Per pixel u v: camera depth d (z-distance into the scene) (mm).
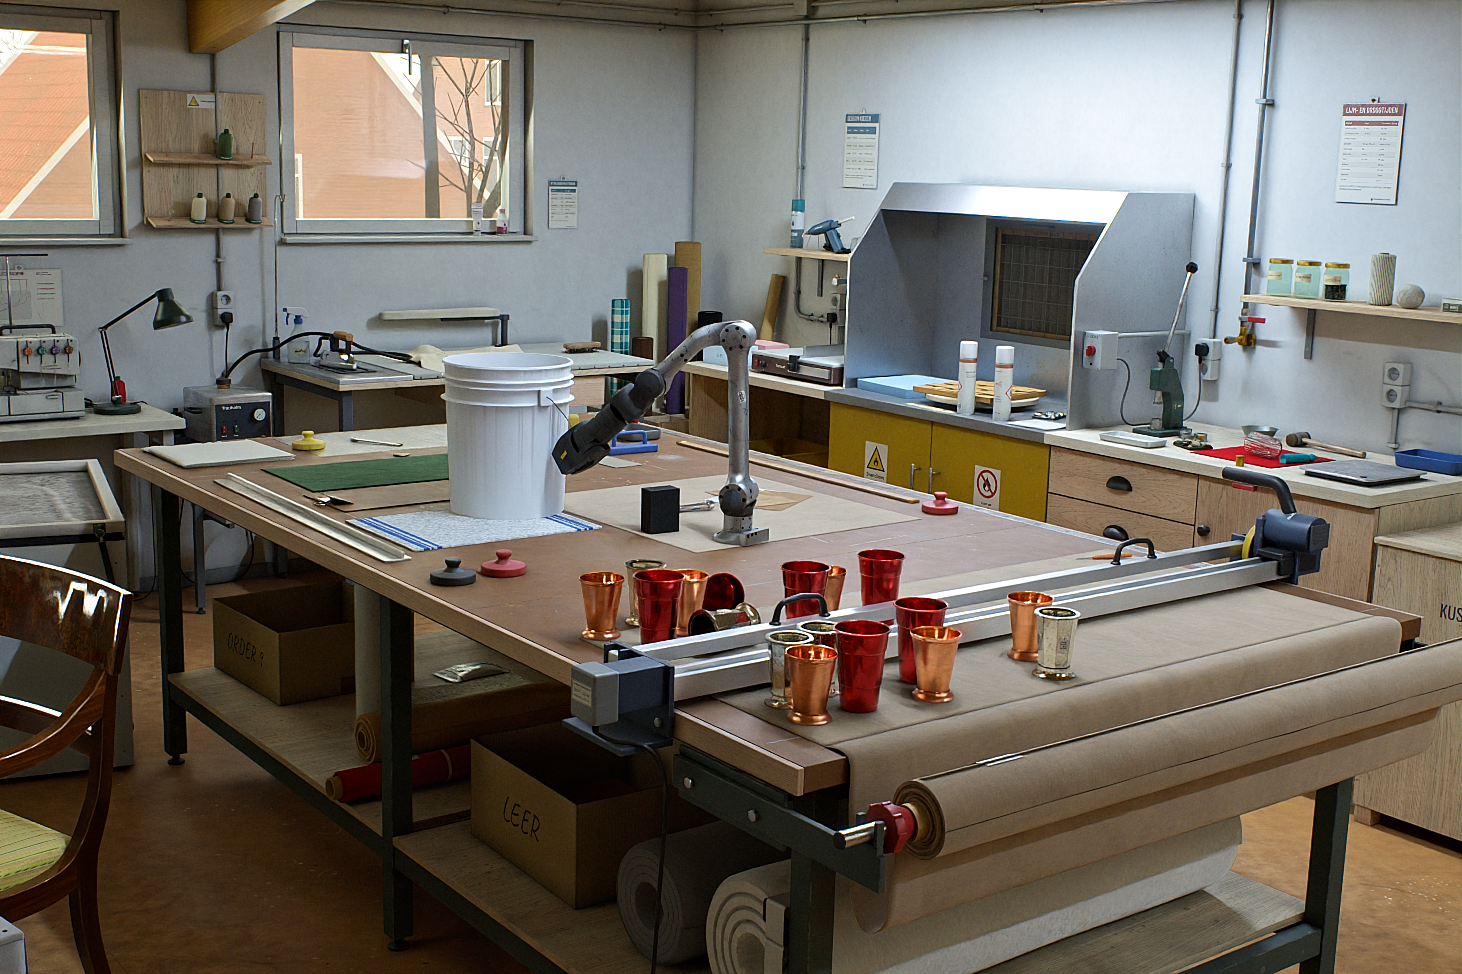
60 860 3291
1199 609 3395
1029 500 5679
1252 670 3062
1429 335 5168
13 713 3509
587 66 7610
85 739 3371
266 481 4407
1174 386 5570
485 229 7501
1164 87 5857
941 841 2347
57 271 6400
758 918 2931
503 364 4218
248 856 4324
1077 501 5513
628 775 4007
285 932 3915
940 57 6689
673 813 3535
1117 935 3393
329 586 5136
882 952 2933
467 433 3987
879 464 6252
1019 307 6345
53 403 6083
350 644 4721
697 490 4443
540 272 7640
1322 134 5393
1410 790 4616
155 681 5690
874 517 4172
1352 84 5294
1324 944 3496
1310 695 2845
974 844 2398
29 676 4728
